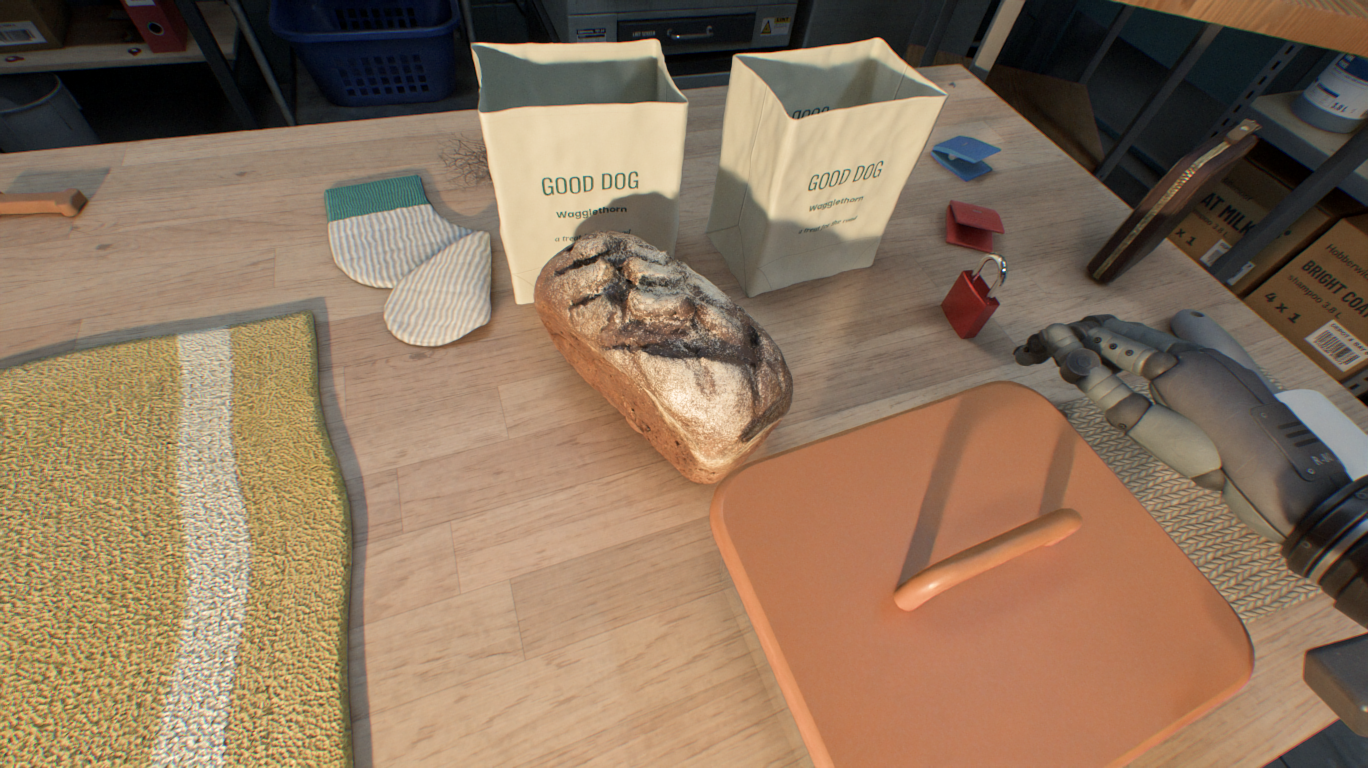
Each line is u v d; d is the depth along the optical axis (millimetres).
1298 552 273
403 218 478
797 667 229
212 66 1557
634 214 410
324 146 530
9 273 412
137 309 405
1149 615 256
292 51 1889
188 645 287
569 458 371
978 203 580
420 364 402
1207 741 311
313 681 282
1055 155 648
